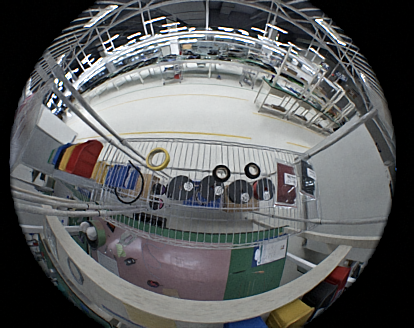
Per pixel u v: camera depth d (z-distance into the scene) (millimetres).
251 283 308
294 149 1654
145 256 399
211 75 3185
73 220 381
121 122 1961
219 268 387
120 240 409
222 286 317
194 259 417
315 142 1817
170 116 1951
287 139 1763
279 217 556
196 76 3103
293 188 287
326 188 741
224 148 1608
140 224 494
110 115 2175
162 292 271
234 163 1496
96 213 234
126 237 429
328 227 511
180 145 1625
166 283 317
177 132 1748
